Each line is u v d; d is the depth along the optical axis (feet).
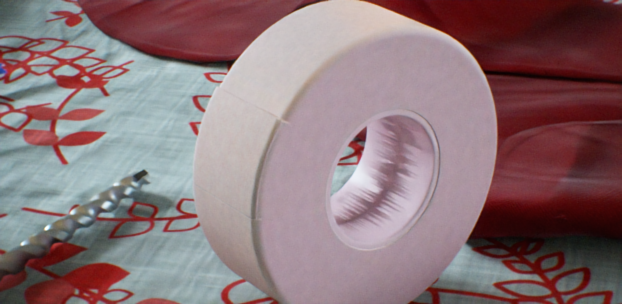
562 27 1.796
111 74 1.726
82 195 1.464
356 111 1.175
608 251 1.358
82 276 1.328
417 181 1.256
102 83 1.704
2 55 1.779
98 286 1.313
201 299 1.292
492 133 1.267
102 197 1.420
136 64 1.751
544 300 1.286
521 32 1.785
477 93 1.243
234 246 1.191
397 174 1.273
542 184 1.385
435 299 1.289
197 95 1.672
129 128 1.598
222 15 1.865
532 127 1.555
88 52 1.785
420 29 1.190
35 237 1.349
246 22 1.843
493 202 1.341
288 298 1.193
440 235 1.268
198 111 1.634
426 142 1.238
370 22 1.185
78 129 1.597
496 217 1.339
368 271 1.234
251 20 1.848
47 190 1.474
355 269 1.225
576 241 1.375
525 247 1.366
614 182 1.383
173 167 1.515
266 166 1.142
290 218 1.170
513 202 1.340
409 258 1.256
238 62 1.194
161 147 1.556
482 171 1.274
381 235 1.240
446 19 1.783
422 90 1.208
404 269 1.256
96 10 1.882
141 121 1.613
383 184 1.280
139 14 1.869
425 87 1.209
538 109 1.582
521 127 1.554
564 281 1.313
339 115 1.167
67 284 1.317
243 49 1.758
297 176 1.161
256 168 1.144
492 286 1.307
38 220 1.420
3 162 1.529
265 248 1.164
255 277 1.196
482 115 1.254
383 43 1.170
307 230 1.183
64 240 1.367
